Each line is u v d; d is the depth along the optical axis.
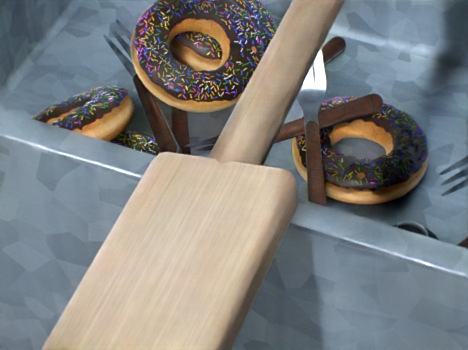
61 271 0.735
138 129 1.068
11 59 1.097
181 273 0.551
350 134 1.052
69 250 0.717
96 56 1.131
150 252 0.562
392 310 0.645
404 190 1.004
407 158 1.004
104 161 0.631
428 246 0.598
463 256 0.594
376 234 0.602
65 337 0.533
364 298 0.647
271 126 0.624
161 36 1.038
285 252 0.645
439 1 1.107
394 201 1.018
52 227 0.707
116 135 0.983
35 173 0.677
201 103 1.028
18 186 0.691
